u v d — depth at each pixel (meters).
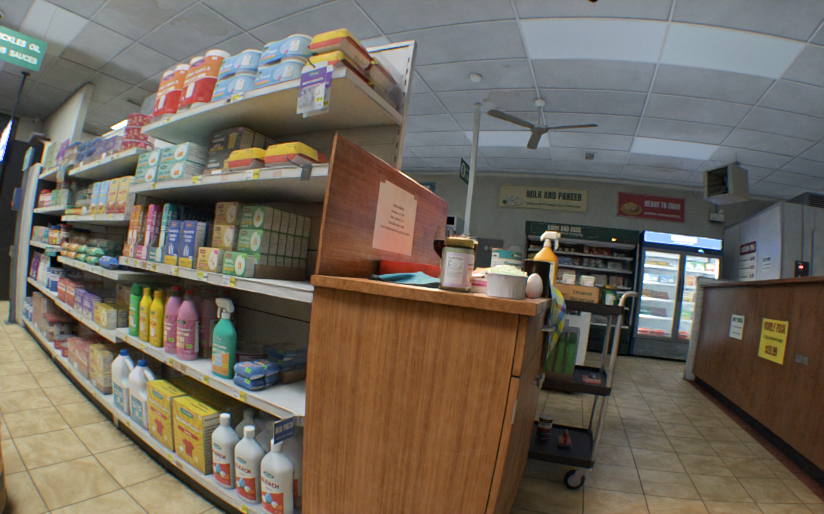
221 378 1.121
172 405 1.178
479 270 1.751
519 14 2.535
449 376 0.775
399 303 0.826
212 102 1.194
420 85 4.049
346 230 1.002
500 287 0.762
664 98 3.257
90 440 1.222
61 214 2.476
